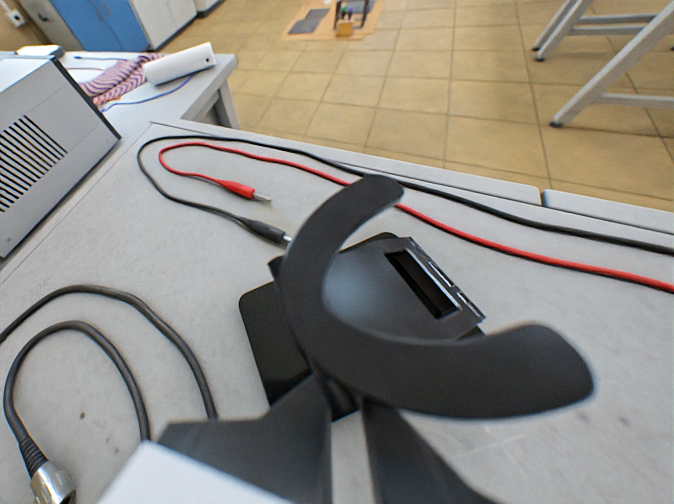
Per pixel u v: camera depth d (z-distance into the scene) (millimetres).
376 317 89
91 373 160
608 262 131
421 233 163
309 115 1493
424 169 193
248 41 2375
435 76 1429
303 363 132
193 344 156
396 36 1789
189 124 313
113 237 227
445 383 55
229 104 633
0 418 157
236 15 2914
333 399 67
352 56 1771
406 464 50
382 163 206
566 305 125
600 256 133
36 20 2001
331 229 83
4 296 216
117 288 194
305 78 1747
